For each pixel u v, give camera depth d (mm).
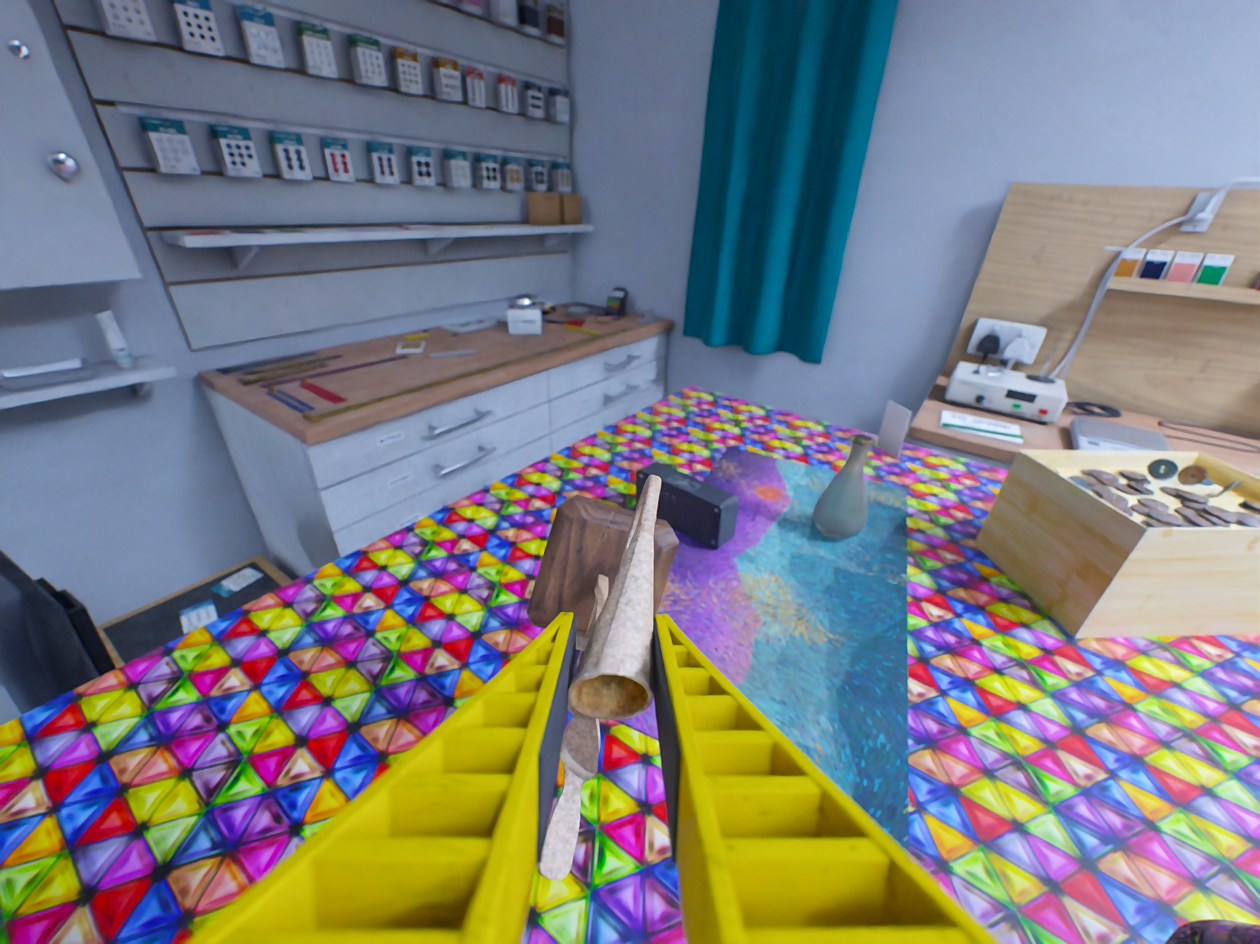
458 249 1592
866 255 1436
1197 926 273
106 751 401
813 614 567
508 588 585
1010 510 644
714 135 1474
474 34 1422
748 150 1405
